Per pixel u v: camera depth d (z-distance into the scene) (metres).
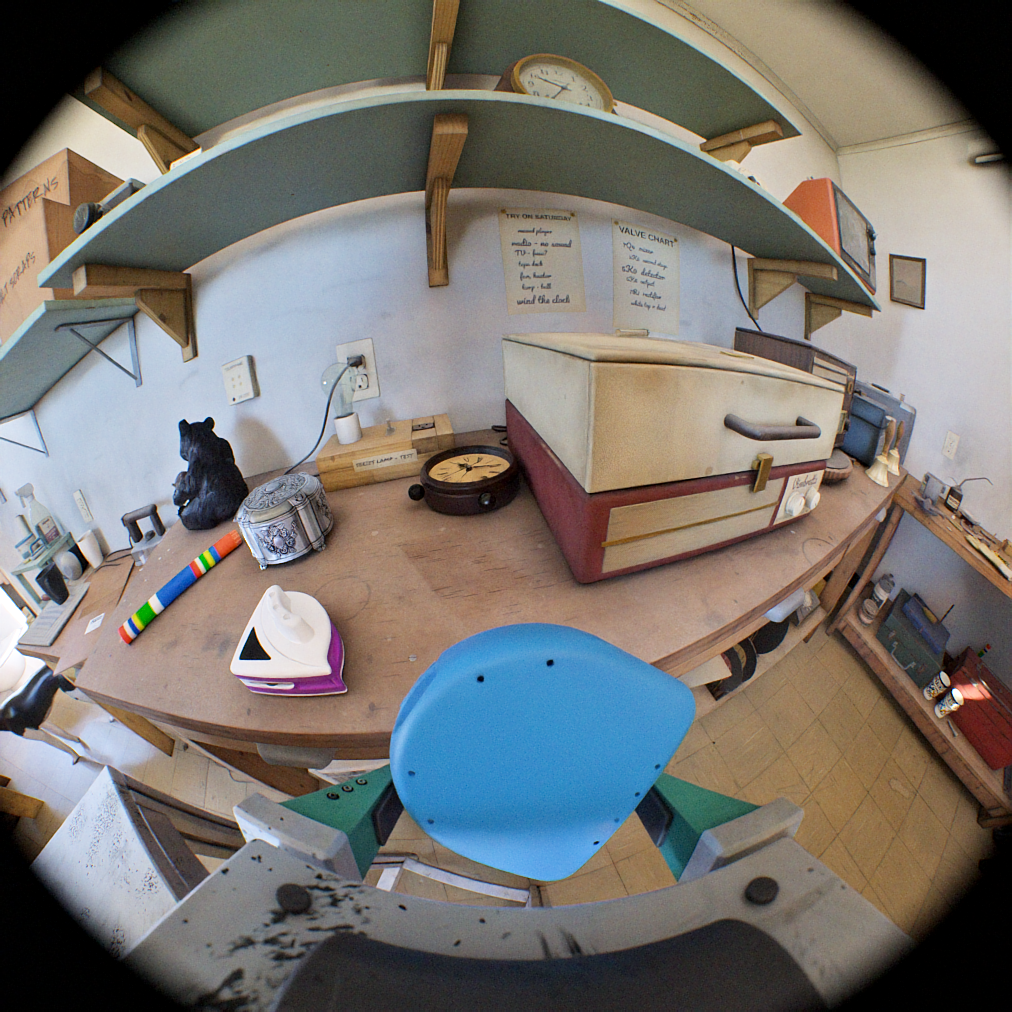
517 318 0.583
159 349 0.347
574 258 0.538
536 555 0.327
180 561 0.313
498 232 0.482
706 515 0.262
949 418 0.370
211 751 0.251
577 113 0.160
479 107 0.152
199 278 0.321
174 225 0.136
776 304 0.681
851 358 0.884
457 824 0.054
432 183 0.305
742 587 0.258
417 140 0.207
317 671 0.173
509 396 0.460
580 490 0.243
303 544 0.319
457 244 0.479
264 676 0.163
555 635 0.079
